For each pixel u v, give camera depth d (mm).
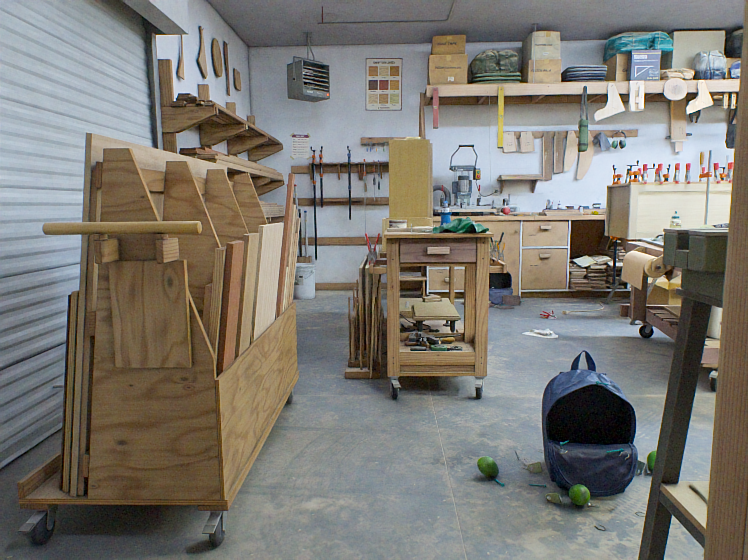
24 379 2277
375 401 2783
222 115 4143
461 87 5578
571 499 1777
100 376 1527
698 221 4413
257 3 4866
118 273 1467
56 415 2492
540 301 5611
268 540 1630
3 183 2193
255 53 6186
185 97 3843
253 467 2089
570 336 4111
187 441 1545
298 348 3842
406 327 3754
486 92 5577
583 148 5521
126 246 1476
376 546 1596
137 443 1550
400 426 2464
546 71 5563
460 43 5589
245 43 6047
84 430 1566
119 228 1368
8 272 2204
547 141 6170
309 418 2568
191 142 4395
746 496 746
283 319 2439
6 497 1889
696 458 2126
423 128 5603
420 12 5134
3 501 1864
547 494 1823
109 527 1705
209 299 1555
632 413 1892
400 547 1590
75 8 2751
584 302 5528
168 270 1462
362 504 1822
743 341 750
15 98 2280
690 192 4390
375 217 6387
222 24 5233
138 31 3426
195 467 1554
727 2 4958
